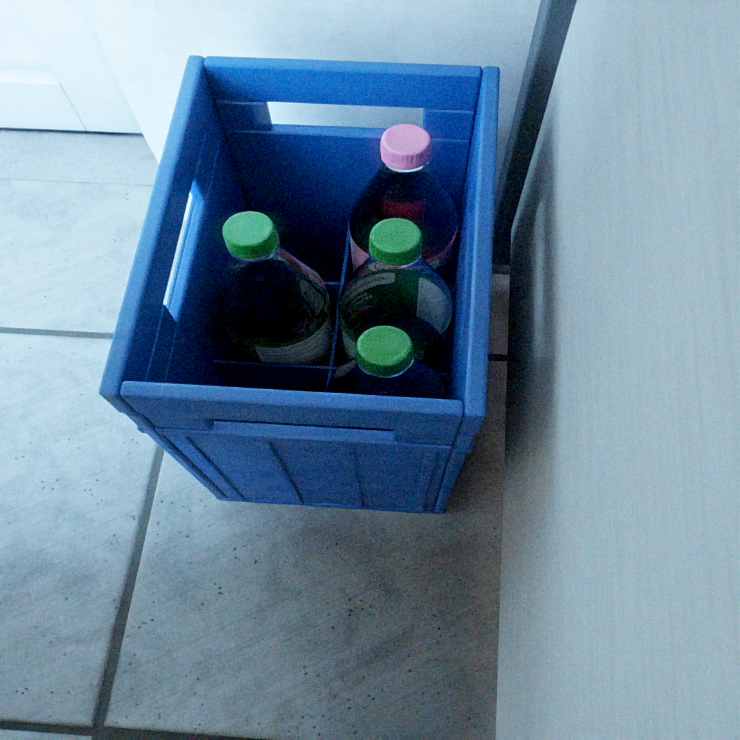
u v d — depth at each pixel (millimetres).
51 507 752
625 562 288
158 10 588
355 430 509
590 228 399
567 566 386
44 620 708
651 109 305
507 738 524
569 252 451
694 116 254
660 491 256
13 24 805
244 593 714
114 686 684
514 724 501
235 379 683
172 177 507
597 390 355
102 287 854
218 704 675
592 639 326
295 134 615
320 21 587
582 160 436
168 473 764
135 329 462
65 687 684
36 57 850
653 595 254
